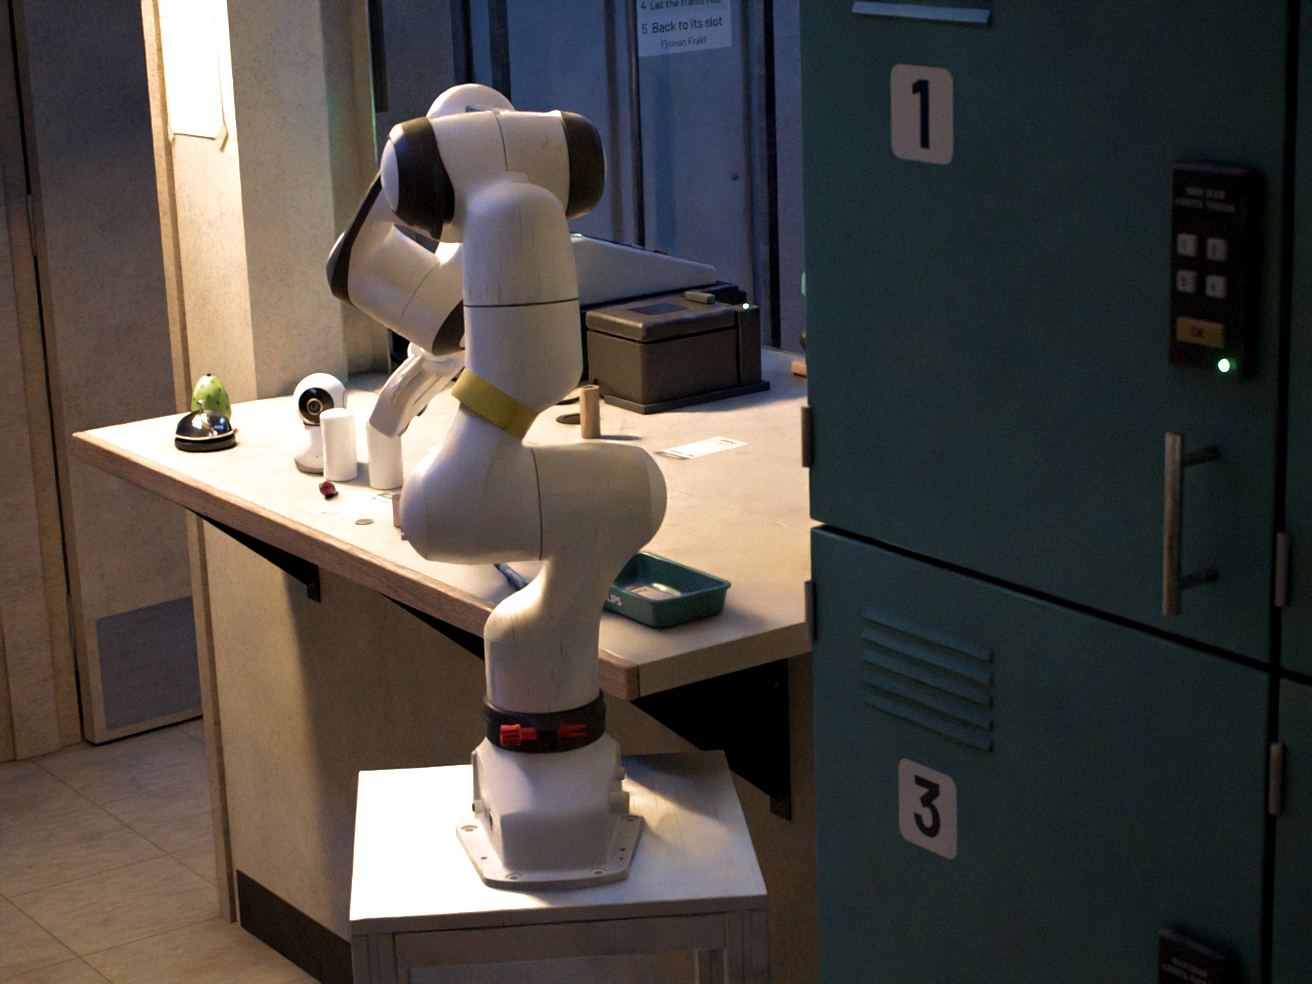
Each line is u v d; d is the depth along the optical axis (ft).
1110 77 6.006
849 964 7.473
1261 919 6.115
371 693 12.898
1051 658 6.536
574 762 8.555
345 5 13.322
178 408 14.025
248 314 13.226
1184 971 6.288
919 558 6.918
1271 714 5.982
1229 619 6.017
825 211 6.933
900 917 7.237
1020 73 6.241
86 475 17.100
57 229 16.647
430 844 8.792
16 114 16.518
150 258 17.080
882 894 7.285
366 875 8.568
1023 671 6.631
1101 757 6.454
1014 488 6.531
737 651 9.374
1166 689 6.226
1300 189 5.614
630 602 9.573
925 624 6.913
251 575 13.765
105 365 17.031
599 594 8.551
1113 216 6.079
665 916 8.307
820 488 7.172
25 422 16.912
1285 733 5.941
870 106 6.707
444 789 9.261
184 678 17.833
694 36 19.638
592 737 8.623
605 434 12.297
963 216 6.498
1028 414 6.439
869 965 7.396
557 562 8.495
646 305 12.971
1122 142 6.013
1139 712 6.315
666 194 19.792
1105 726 6.422
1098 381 6.220
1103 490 6.275
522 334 8.307
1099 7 5.993
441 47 18.113
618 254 13.419
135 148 16.866
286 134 13.110
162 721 17.798
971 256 6.501
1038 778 6.660
